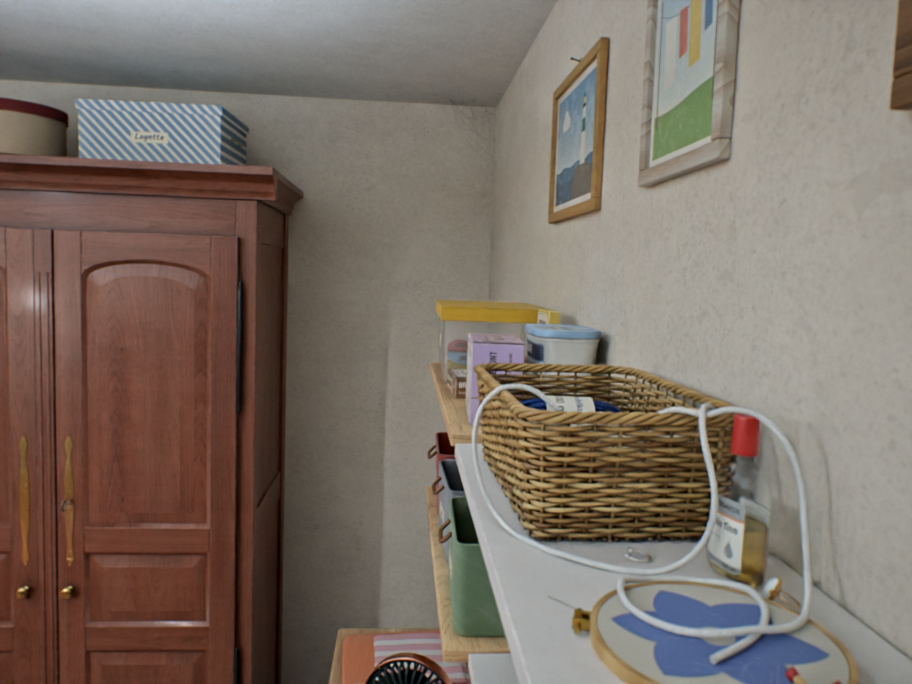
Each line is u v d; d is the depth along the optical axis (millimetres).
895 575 454
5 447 1981
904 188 457
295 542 2664
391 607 2716
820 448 539
